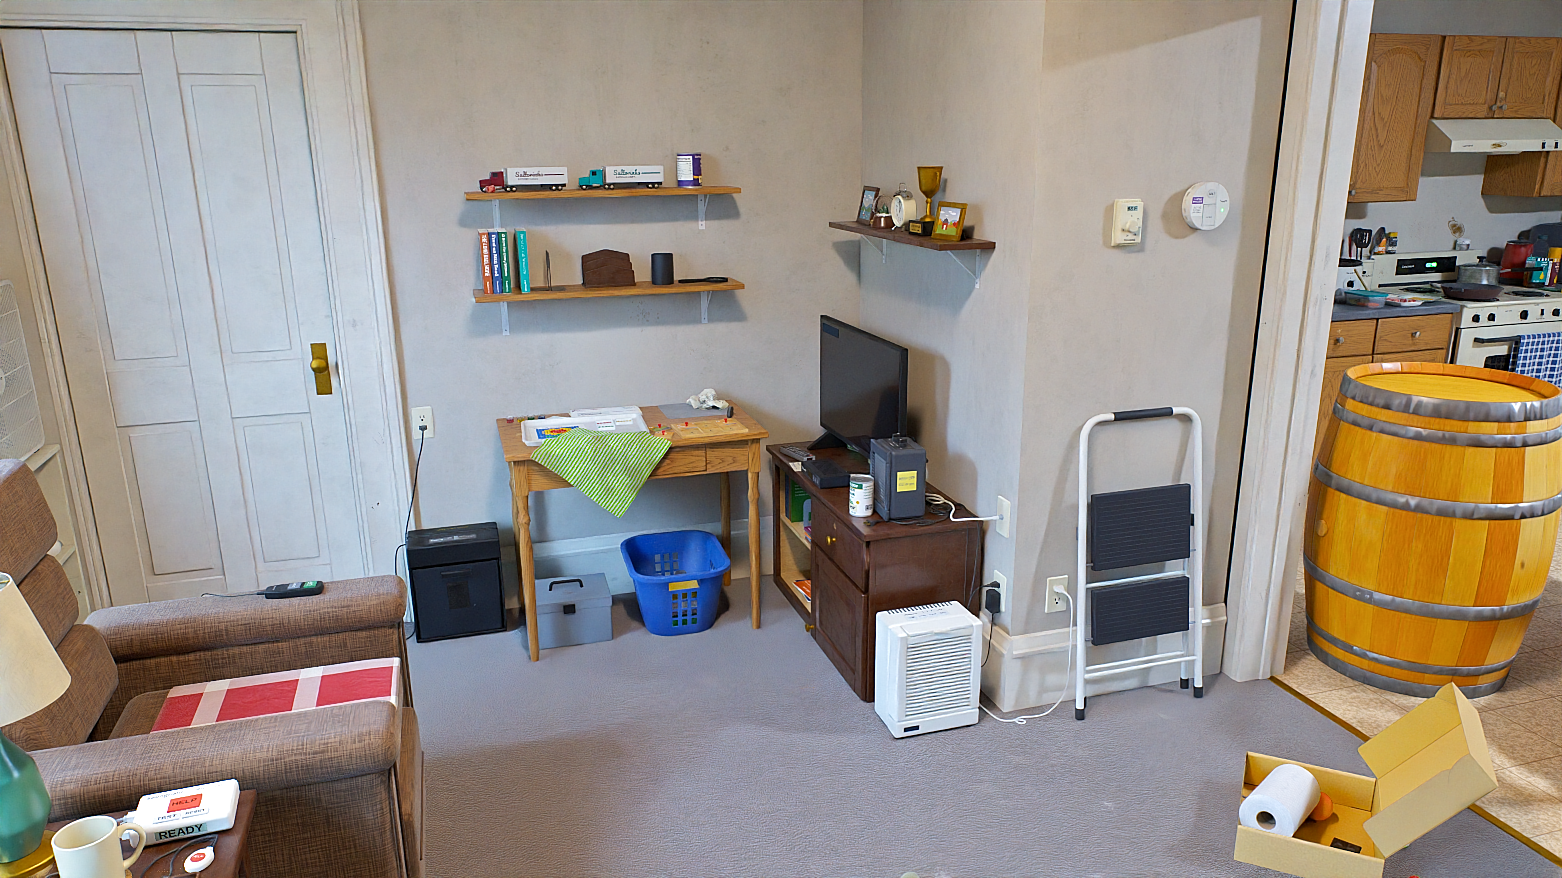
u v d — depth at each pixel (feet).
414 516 12.567
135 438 11.627
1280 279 10.171
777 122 12.704
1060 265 9.669
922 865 8.490
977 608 11.025
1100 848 8.672
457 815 9.175
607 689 11.252
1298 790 8.571
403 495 12.440
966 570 10.861
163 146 10.975
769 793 9.441
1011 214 9.819
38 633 5.349
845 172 13.116
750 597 13.472
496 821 9.089
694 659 11.882
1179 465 10.664
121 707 8.149
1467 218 18.754
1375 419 10.639
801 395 13.718
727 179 12.704
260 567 12.399
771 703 10.943
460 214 11.913
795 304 13.370
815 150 12.931
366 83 11.225
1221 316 10.343
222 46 10.902
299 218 11.528
